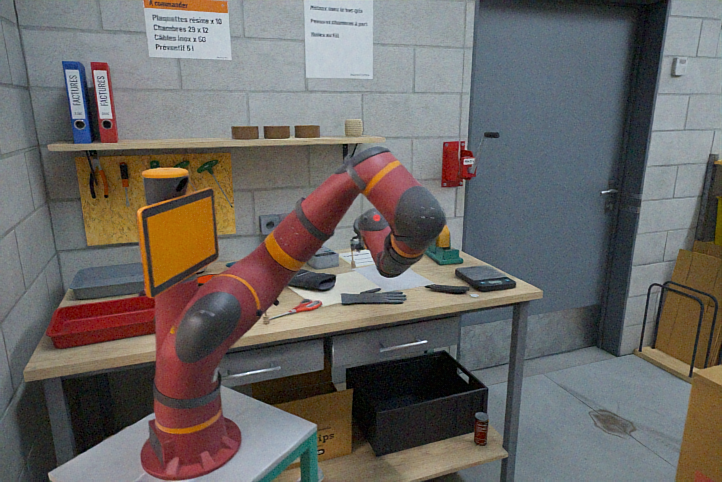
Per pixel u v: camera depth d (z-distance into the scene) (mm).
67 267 1946
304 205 1078
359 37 2129
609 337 3221
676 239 3118
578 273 3109
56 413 1335
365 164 1017
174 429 1018
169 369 970
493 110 2623
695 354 2843
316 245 1105
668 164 2942
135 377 2139
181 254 969
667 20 2686
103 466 1047
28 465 1397
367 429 2030
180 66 1918
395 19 2168
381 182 1005
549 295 3068
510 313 2993
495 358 3033
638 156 2904
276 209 2181
